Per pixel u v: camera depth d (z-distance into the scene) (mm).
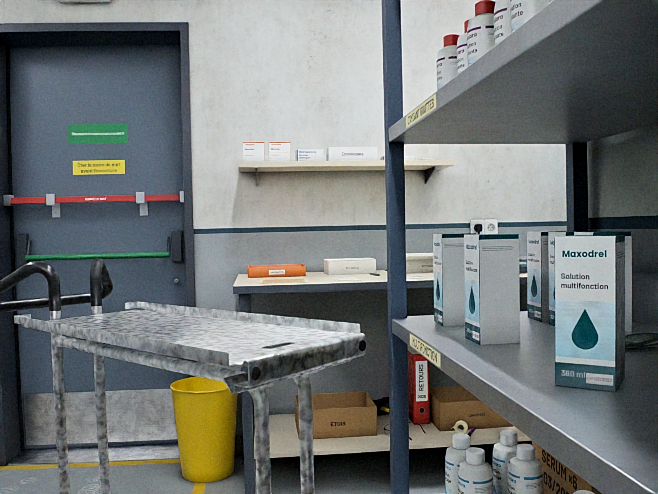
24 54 3133
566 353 739
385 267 3167
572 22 546
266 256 3099
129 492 2674
